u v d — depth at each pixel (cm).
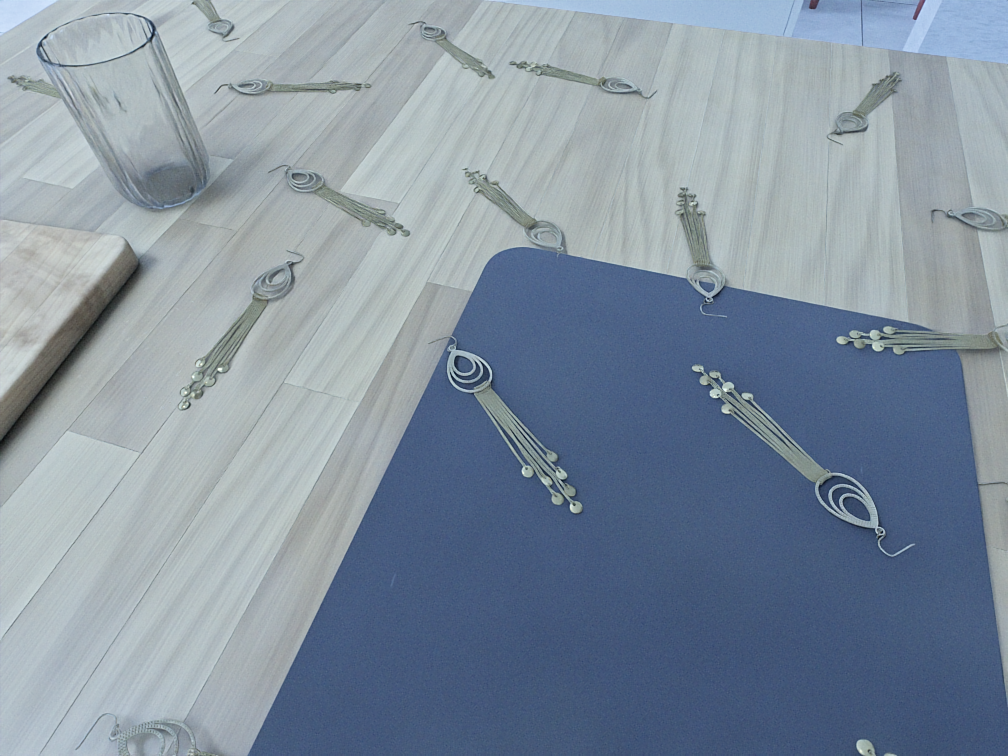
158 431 33.3
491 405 33.3
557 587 27.6
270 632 27.1
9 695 25.8
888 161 46.1
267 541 29.5
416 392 34.5
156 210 44.2
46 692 25.8
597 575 27.9
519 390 33.9
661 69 54.4
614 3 160.4
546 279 38.9
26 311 36.1
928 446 31.4
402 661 25.9
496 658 25.9
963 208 42.8
